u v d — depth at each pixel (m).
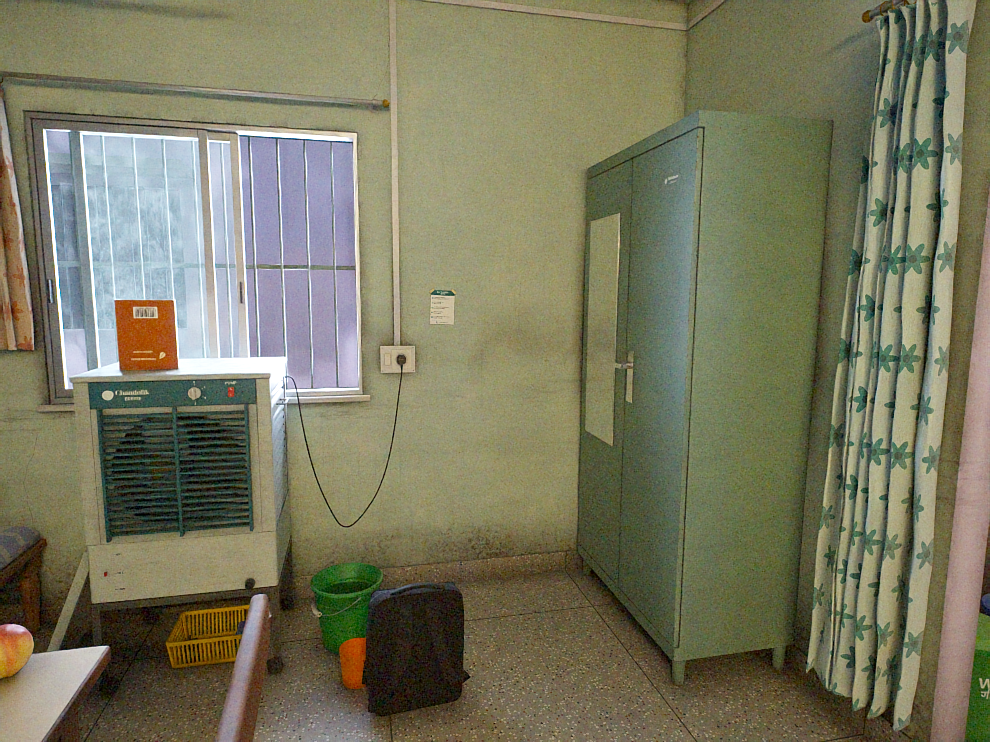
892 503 1.643
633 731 1.878
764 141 1.896
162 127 2.356
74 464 2.418
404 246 2.598
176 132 2.369
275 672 2.158
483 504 2.828
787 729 1.892
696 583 2.046
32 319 2.287
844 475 1.780
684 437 1.968
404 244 2.597
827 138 1.944
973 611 1.641
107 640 2.350
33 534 2.365
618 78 2.716
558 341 2.809
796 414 2.051
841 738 1.855
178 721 1.911
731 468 2.020
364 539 2.722
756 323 1.972
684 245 1.932
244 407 1.979
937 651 1.637
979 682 1.786
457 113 2.579
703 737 1.855
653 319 2.141
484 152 2.625
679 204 1.956
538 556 2.915
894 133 1.591
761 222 1.930
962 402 1.554
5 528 2.314
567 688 2.080
